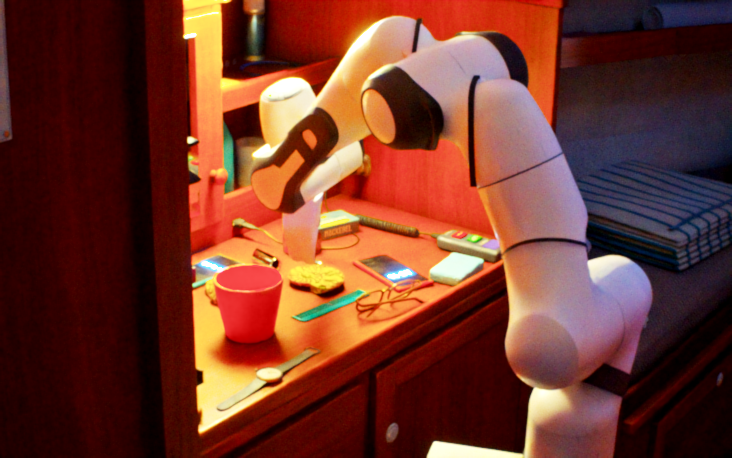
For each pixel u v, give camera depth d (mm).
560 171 1419
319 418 1823
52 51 1077
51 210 1120
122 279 1216
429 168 2435
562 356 1357
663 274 2741
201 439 1627
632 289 1470
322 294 2114
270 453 1745
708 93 3489
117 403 1250
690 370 2552
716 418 2818
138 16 1135
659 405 2440
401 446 2052
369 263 2219
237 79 2369
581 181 3050
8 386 1126
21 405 1144
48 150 1101
